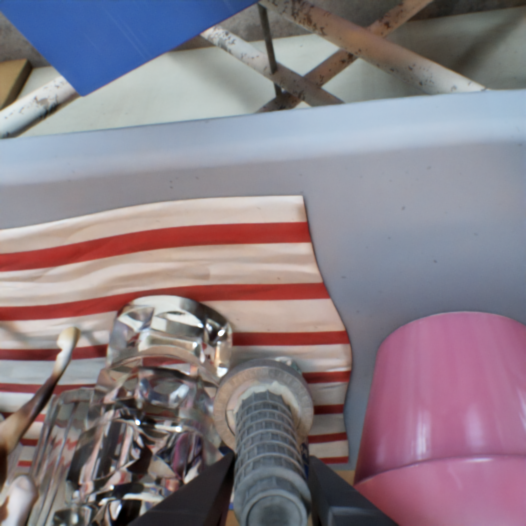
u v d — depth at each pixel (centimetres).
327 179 26.3
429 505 24.8
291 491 15.3
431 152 24.9
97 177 27.1
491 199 26.7
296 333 35.4
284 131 25.7
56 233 29.9
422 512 24.8
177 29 41.1
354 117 25.5
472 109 24.7
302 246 29.5
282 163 25.8
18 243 30.7
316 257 30.3
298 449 18.5
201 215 28.3
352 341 36.0
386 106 25.6
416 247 29.3
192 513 14.6
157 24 41.0
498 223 27.8
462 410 27.9
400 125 24.8
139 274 32.1
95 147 27.3
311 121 25.8
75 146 27.6
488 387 28.6
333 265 30.7
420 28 109.0
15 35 118.1
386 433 29.6
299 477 16.0
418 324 33.2
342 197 27.1
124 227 29.3
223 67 112.1
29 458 52.8
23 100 48.0
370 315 33.9
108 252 30.8
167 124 27.6
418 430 28.2
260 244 29.6
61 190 27.8
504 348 30.7
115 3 40.0
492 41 102.8
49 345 38.2
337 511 14.9
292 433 19.2
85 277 32.6
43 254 31.2
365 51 50.8
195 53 116.8
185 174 26.6
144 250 30.5
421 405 29.1
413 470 26.1
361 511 15.0
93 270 32.1
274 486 15.4
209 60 114.4
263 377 21.8
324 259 30.4
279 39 114.8
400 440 28.5
